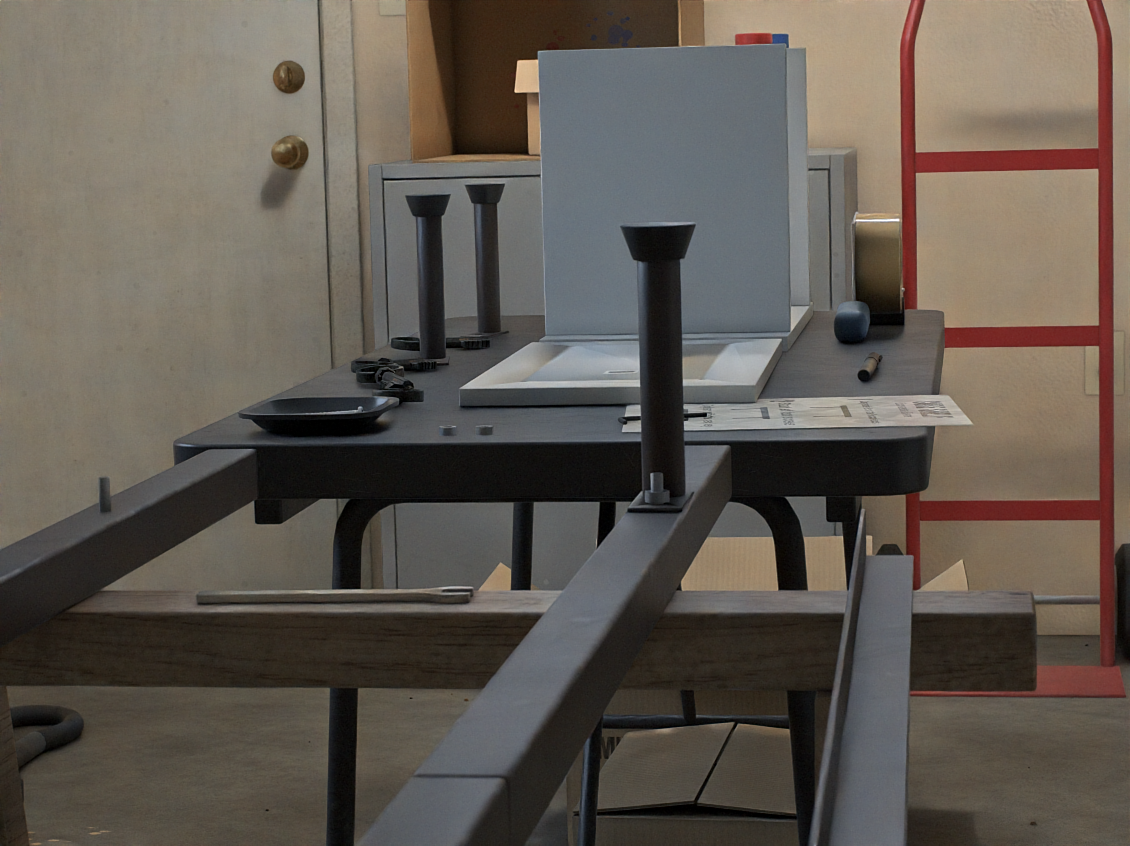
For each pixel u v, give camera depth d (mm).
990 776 3985
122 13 5104
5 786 1681
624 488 2130
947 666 1509
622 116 2848
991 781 3956
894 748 1189
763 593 1578
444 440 2160
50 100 5145
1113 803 3818
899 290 2966
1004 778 3971
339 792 2329
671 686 1534
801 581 2251
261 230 5116
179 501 1805
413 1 4611
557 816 3830
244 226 5120
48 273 5187
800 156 3164
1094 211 4886
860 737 1211
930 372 2569
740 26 4939
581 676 1207
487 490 2146
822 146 4943
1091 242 4894
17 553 1558
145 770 4159
